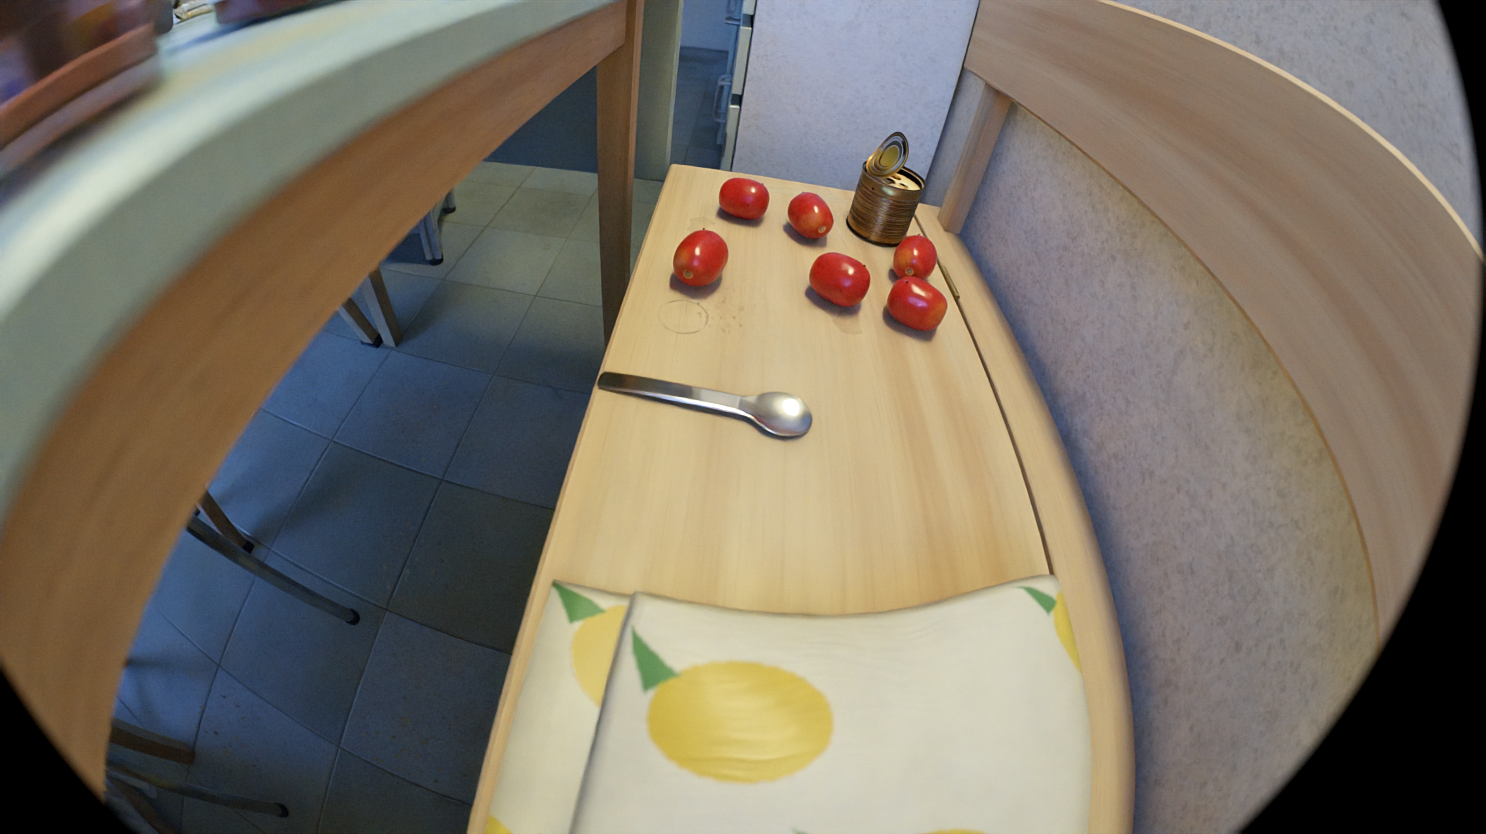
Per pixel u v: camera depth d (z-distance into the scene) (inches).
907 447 13.62
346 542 22.83
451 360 36.48
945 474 12.80
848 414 14.60
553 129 27.32
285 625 17.03
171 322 2.93
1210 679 3.67
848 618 7.99
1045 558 10.16
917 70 26.47
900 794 4.19
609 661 7.91
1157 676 5.56
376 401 32.00
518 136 27.82
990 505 11.83
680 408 14.34
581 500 11.55
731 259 20.82
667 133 26.74
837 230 23.73
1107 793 3.39
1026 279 18.90
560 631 8.33
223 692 11.36
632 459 12.75
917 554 10.70
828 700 6.04
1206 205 7.45
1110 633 7.67
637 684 6.46
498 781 5.21
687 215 23.41
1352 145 2.62
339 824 7.95
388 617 19.84
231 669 12.94
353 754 12.26
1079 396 14.03
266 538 21.03
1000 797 3.52
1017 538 10.83
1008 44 17.62
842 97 28.28
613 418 13.80
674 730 5.65
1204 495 7.13
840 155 30.58
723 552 10.75
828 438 13.81
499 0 5.29
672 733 5.60
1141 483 9.81
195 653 12.31
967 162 22.95
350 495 25.50
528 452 30.92
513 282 45.09
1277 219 5.09
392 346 36.63
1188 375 9.01
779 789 4.57
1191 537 7.02
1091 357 13.80
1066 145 16.48
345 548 22.49
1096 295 14.05
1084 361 14.16
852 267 17.84
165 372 2.83
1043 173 18.18
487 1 5.05
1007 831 2.80
